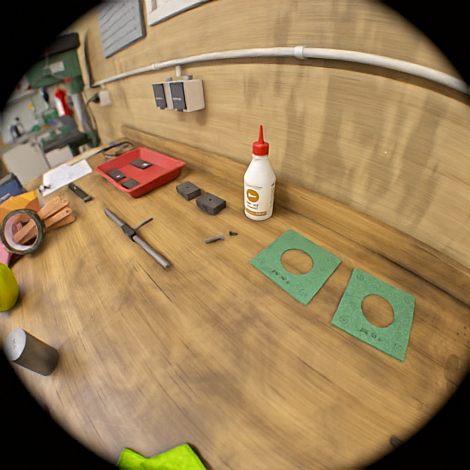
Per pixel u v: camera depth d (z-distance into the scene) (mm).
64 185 612
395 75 209
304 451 153
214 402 200
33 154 1837
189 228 422
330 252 364
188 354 242
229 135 502
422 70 168
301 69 296
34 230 382
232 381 218
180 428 175
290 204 449
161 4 370
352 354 232
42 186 588
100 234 415
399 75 205
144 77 607
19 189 524
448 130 196
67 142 939
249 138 464
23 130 1763
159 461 138
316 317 275
